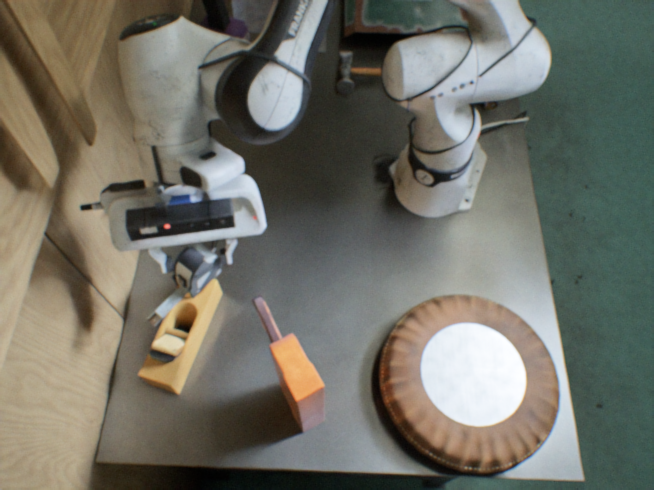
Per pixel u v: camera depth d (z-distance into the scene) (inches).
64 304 31.11
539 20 104.32
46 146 24.17
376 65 51.79
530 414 34.41
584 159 89.10
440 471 35.15
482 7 30.00
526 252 42.43
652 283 78.80
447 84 31.86
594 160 88.99
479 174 45.40
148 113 24.25
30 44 23.11
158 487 49.55
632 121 92.69
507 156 46.72
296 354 29.11
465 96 32.70
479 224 43.63
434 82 31.71
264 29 22.69
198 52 24.68
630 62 99.04
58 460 30.95
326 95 50.10
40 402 28.83
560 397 37.26
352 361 38.55
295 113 23.64
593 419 70.07
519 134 47.81
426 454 34.36
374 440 36.07
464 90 32.28
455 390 35.14
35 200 26.33
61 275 30.67
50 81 24.93
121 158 38.76
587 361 73.58
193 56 24.42
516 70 31.82
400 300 40.66
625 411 70.50
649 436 69.05
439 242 42.91
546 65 32.26
